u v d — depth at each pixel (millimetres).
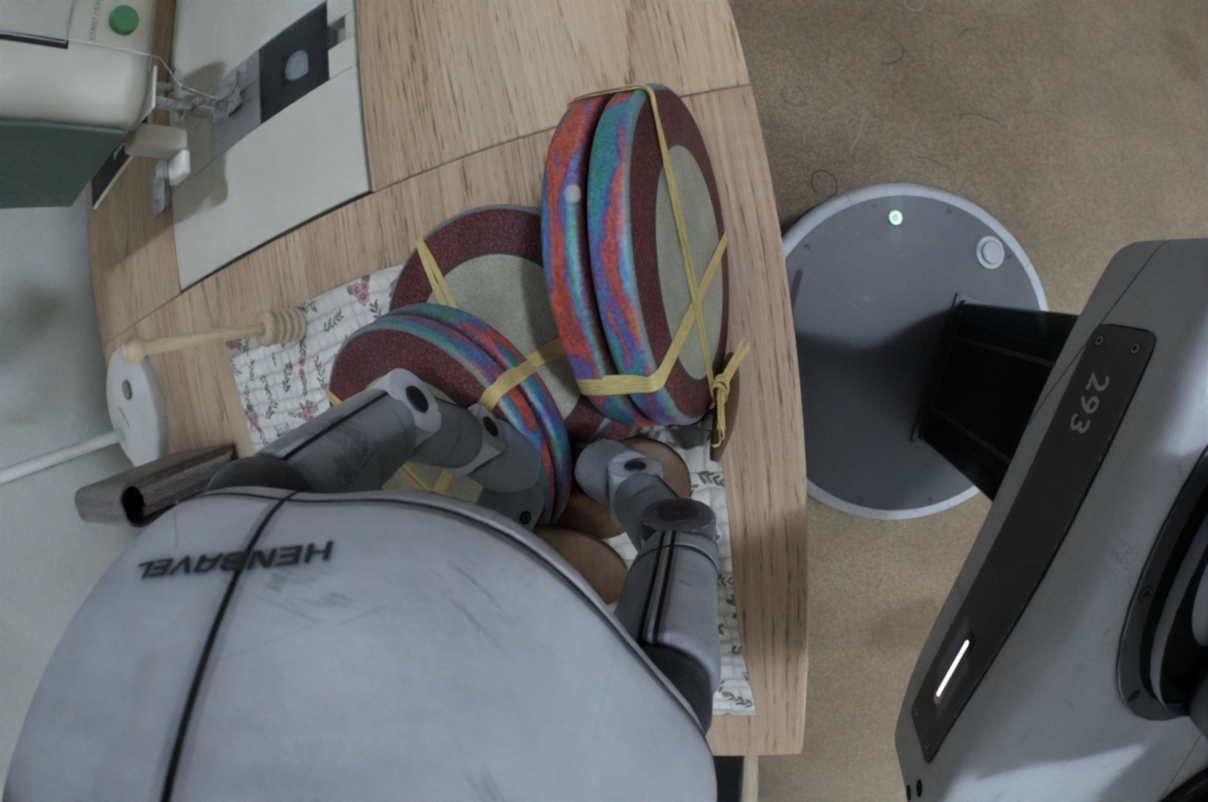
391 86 205
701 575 75
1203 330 75
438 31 192
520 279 166
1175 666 88
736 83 170
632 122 98
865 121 748
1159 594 88
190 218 263
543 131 196
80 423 317
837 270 624
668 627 60
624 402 125
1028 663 112
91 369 332
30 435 262
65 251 295
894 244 593
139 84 132
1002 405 435
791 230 633
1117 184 611
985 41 626
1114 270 122
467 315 153
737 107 173
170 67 242
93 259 319
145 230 282
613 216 96
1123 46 508
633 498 107
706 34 167
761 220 182
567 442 161
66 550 285
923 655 183
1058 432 131
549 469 153
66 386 303
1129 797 101
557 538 151
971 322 542
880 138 749
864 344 639
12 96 76
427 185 213
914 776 159
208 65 230
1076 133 616
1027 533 134
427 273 173
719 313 169
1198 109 469
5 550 222
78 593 287
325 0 200
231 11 216
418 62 198
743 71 168
